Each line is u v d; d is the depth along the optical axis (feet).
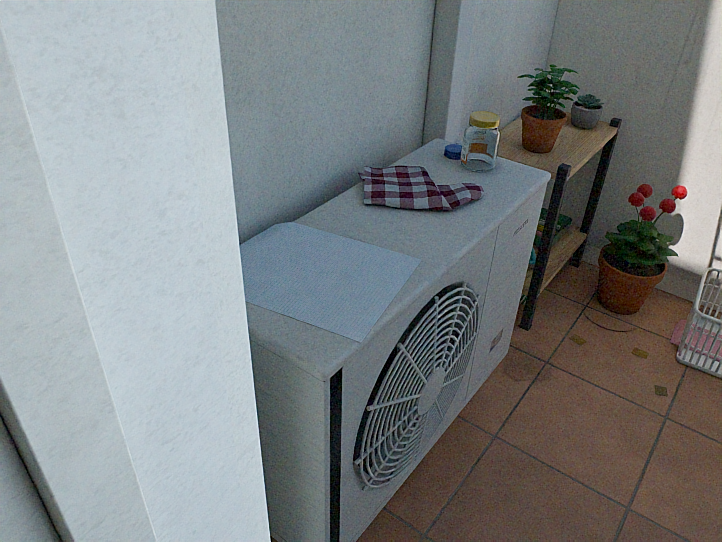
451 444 4.788
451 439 4.829
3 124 1.081
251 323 2.613
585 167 6.494
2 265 1.178
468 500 4.376
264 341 2.545
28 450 1.408
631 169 6.205
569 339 5.880
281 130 3.280
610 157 6.150
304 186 3.638
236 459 2.413
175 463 2.093
